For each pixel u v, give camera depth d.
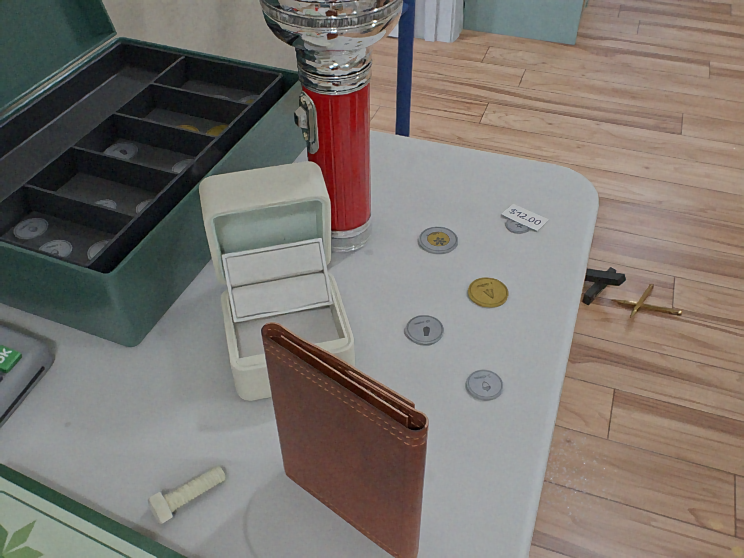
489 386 0.417
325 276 0.428
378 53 2.303
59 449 0.391
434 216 0.532
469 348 0.440
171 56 0.599
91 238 0.460
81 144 0.508
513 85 2.147
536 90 2.125
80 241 0.458
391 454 0.286
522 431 0.396
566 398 1.320
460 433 0.396
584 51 2.299
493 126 1.986
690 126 1.975
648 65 2.228
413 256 0.501
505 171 0.572
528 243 0.510
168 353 0.439
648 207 1.721
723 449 1.239
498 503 0.365
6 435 0.398
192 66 0.597
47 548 0.336
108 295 0.410
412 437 0.269
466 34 2.395
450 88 2.138
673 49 2.303
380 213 0.536
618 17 2.477
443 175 0.569
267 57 1.129
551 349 0.439
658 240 1.634
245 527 0.357
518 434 0.395
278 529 0.357
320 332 0.438
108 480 0.377
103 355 0.439
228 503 0.367
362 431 0.291
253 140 0.510
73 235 0.462
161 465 0.383
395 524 0.322
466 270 0.490
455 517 0.360
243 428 0.400
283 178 0.401
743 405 1.304
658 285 1.529
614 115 2.020
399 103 1.165
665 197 1.748
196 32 0.923
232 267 0.417
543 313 0.460
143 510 0.365
